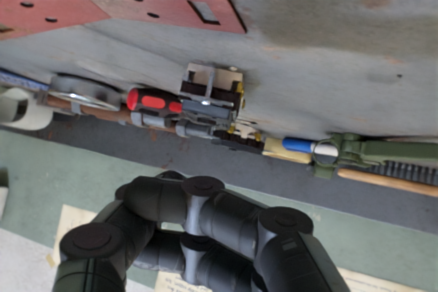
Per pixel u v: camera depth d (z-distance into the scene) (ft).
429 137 1.172
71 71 1.460
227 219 0.447
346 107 1.033
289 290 0.347
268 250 0.400
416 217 2.087
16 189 3.409
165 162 2.731
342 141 1.435
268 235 0.412
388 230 2.233
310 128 1.507
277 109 1.278
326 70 0.766
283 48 0.699
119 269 0.437
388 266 2.209
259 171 2.458
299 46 0.671
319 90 0.926
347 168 1.964
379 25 0.527
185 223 0.492
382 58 0.640
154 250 0.513
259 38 0.677
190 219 0.483
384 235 2.237
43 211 3.256
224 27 0.644
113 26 0.798
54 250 3.152
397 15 0.489
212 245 0.507
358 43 0.602
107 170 3.055
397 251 2.201
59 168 3.249
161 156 2.750
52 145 3.312
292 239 0.394
